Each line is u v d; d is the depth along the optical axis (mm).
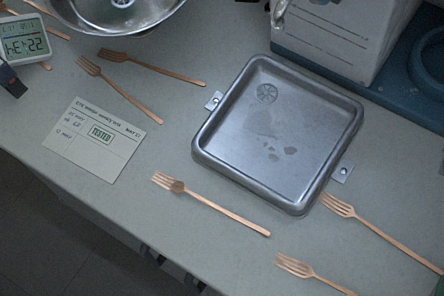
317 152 922
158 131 969
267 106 963
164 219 907
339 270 850
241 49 1017
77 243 1847
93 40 1055
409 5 855
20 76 1040
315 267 855
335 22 826
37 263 1834
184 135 962
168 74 1006
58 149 971
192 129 965
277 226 885
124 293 1770
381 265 847
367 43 823
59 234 1865
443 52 937
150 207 918
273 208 897
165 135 965
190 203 914
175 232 897
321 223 881
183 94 992
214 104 976
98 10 977
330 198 895
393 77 933
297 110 954
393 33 856
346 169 905
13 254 1853
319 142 928
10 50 1008
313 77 981
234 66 1005
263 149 933
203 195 917
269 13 1035
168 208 914
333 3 793
